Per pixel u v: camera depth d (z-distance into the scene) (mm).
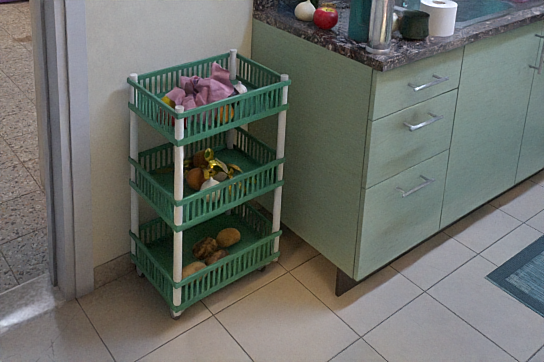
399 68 1805
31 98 3384
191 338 1851
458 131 2121
